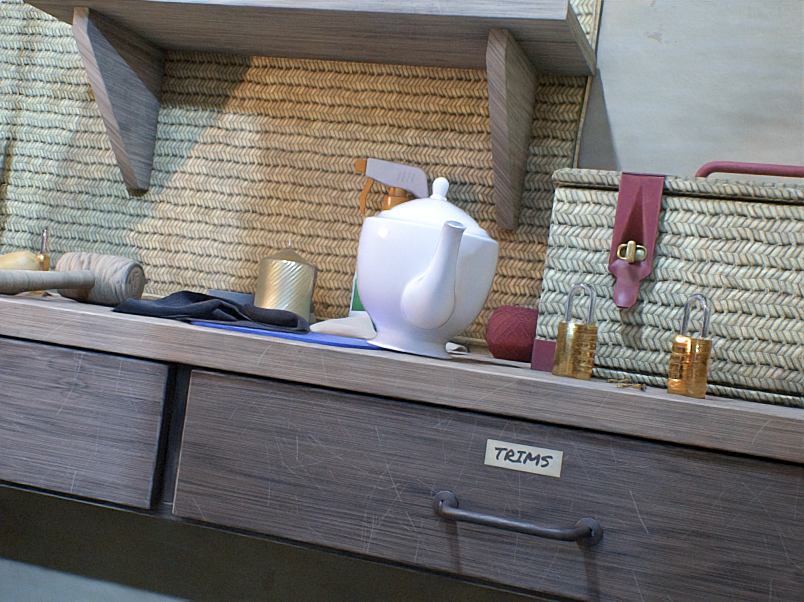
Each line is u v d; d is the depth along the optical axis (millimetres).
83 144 1614
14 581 1624
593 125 1391
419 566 920
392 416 912
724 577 827
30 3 1415
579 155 1394
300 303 1352
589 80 1387
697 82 1354
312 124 1503
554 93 1402
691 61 1357
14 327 1025
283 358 941
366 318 1292
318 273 1491
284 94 1518
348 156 1485
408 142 1460
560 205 1087
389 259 1015
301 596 1485
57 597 1601
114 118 1474
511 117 1291
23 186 1642
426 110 1454
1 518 1636
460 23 1225
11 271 1113
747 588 822
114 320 993
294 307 1347
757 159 1329
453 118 1442
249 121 1533
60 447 1009
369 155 1476
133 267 1274
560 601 883
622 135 1379
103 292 1265
